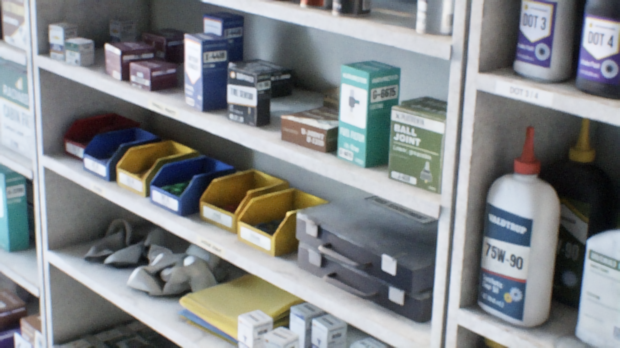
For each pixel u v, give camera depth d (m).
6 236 2.789
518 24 1.460
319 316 2.044
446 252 1.537
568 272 1.541
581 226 1.510
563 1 1.347
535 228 1.434
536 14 1.370
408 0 1.777
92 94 2.493
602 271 1.395
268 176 2.120
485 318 1.511
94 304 2.651
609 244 1.380
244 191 2.148
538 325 1.494
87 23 2.436
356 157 1.682
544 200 1.430
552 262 1.468
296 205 2.053
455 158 1.493
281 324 2.124
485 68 1.438
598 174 1.503
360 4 1.621
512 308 1.483
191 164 2.210
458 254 1.520
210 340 2.115
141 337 2.649
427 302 1.675
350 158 1.694
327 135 1.732
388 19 1.618
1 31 2.568
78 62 2.279
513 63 1.475
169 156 2.334
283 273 1.851
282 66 2.103
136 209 2.168
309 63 2.136
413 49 1.506
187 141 2.519
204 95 1.954
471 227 1.509
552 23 1.356
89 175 2.319
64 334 2.616
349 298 1.762
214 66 1.949
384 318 1.695
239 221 1.978
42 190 2.480
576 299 1.543
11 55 2.463
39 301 3.265
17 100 2.573
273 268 1.870
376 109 1.652
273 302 2.183
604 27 1.289
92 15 2.439
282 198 2.036
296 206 2.053
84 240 2.583
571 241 1.526
